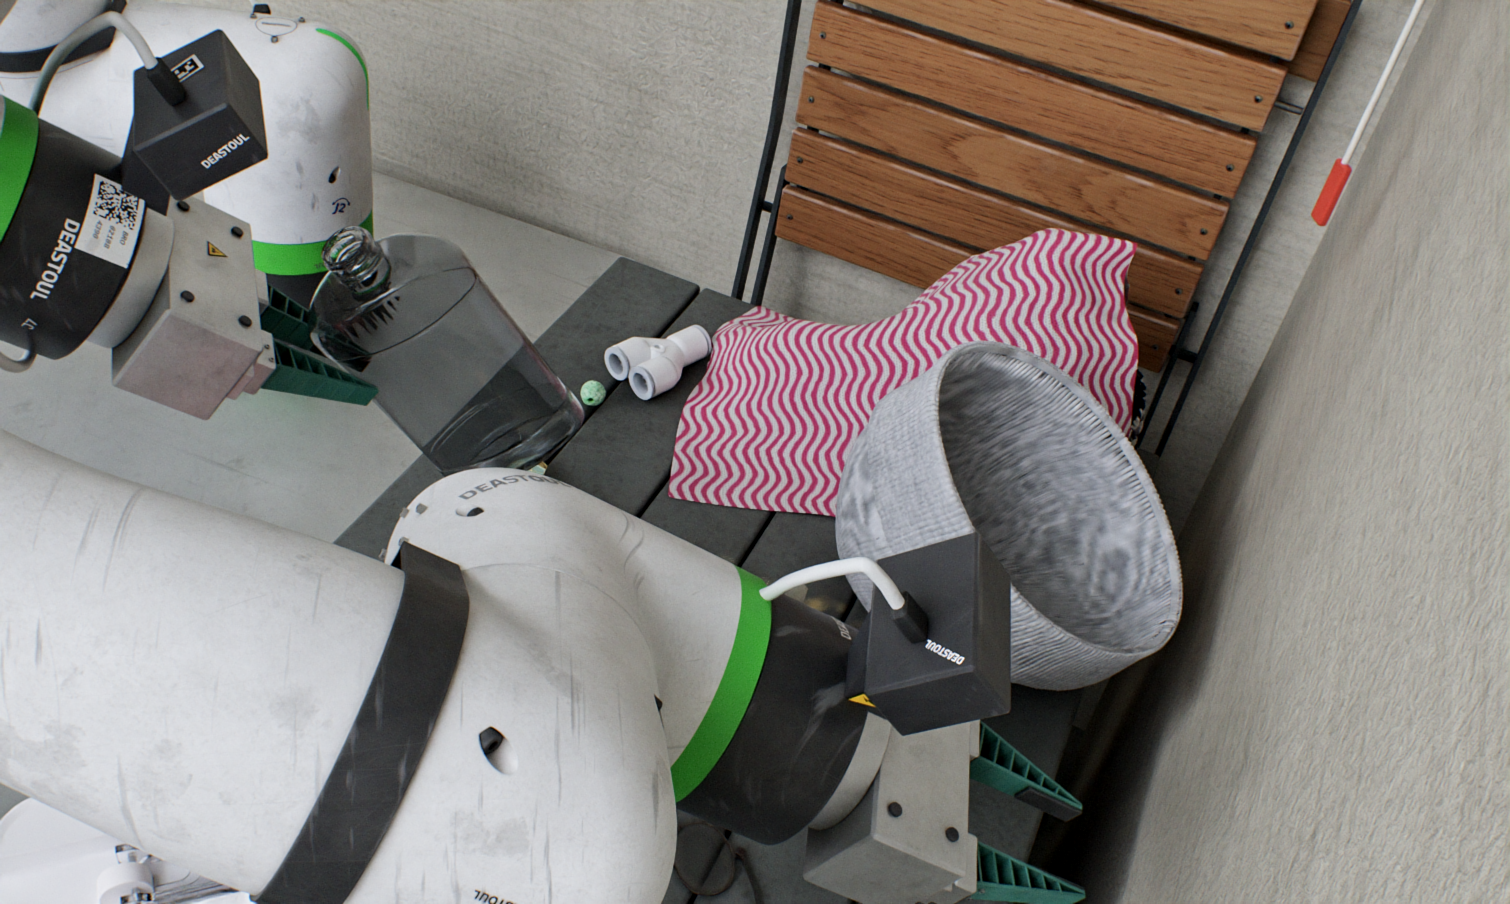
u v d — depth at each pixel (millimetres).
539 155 1417
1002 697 522
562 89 1360
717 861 760
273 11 1444
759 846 769
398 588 417
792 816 569
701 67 1287
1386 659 454
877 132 1194
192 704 372
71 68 1064
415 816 390
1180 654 992
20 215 600
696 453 1000
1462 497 441
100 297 628
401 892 397
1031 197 1173
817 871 595
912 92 1160
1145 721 1040
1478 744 342
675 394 1049
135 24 1079
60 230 611
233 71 627
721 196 1359
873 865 585
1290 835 486
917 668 522
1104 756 1239
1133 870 810
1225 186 1102
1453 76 798
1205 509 1221
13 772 378
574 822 405
